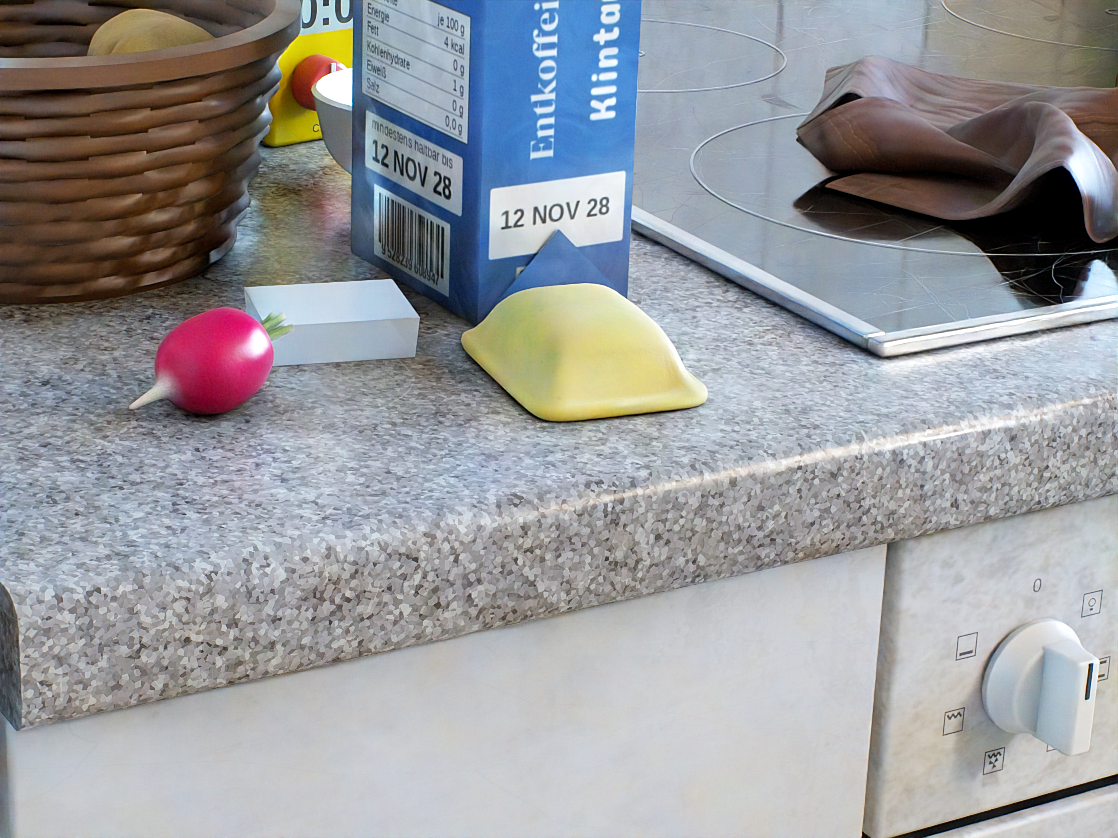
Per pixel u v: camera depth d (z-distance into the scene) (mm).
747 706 855
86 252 894
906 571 871
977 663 902
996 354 892
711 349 886
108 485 760
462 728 799
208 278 936
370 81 933
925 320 907
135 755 744
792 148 1107
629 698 829
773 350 887
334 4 1093
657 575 792
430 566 749
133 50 931
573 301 849
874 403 844
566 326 831
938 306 921
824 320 906
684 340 894
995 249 986
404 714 786
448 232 903
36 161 870
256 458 783
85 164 876
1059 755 938
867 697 881
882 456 822
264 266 951
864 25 1329
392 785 793
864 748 888
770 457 803
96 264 901
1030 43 1305
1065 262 974
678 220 1005
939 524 844
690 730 846
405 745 790
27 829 734
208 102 893
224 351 798
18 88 849
